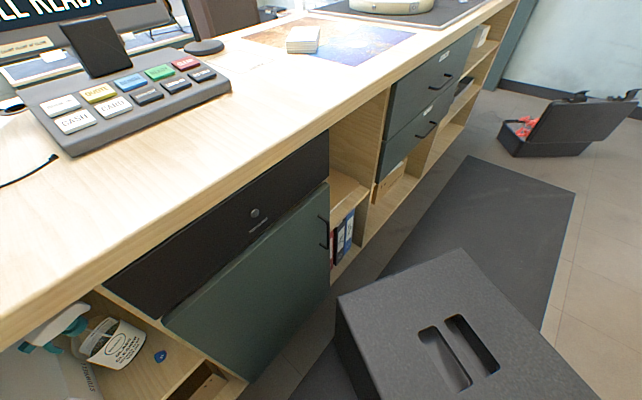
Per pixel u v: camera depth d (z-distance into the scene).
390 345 0.640
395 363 0.613
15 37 0.404
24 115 0.512
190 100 0.489
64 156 0.407
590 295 1.148
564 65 2.179
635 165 1.717
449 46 0.817
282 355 1.038
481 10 0.937
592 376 0.948
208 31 1.795
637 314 1.086
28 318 0.253
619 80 2.029
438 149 1.739
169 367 0.576
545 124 1.561
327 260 0.869
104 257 0.282
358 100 0.540
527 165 1.763
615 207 1.482
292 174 0.485
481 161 1.809
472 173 1.727
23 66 2.278
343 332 0.781
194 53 0.710
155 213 0.314
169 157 0.393
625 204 1.493
